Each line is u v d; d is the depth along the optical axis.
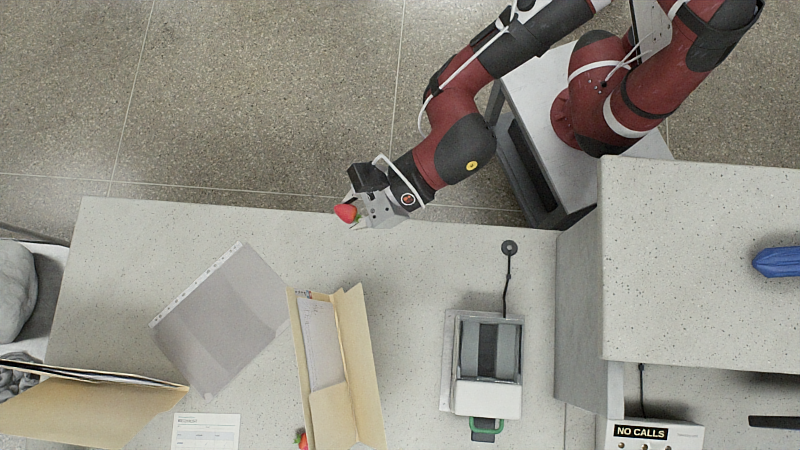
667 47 0.774
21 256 1.664
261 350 1.132
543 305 1.147
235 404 1.107
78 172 2.033
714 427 1.079
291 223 1.203
